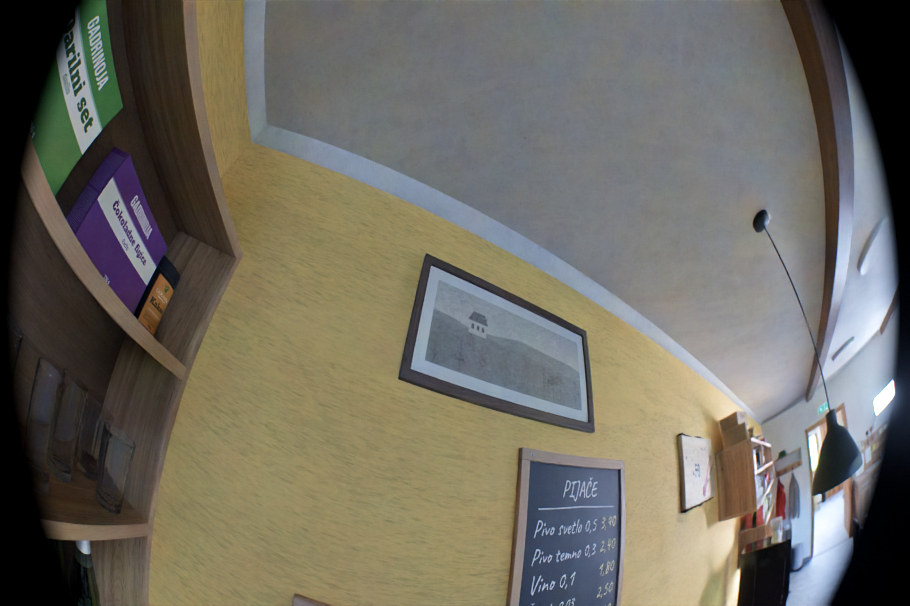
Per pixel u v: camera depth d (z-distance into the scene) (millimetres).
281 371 466
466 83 557
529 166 695
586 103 526
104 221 133
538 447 627
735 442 951
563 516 554
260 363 452
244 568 277
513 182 744
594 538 553
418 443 524
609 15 355
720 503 877
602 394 800
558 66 481
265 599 269
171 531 221
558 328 821
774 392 1518
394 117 644
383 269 665
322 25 450
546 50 460
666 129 492
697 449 912
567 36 423
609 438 735
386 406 531
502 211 828
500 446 591
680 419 980
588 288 971
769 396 1607
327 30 461
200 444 329
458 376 615
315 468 423
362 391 523
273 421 422
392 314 624
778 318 783
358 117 648
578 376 771
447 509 486
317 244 616
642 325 1073
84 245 98
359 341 565
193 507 272
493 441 590
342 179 736
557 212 788
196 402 354
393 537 424
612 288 982
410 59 524
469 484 526
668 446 856
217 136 480
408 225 760
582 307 942
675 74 382
